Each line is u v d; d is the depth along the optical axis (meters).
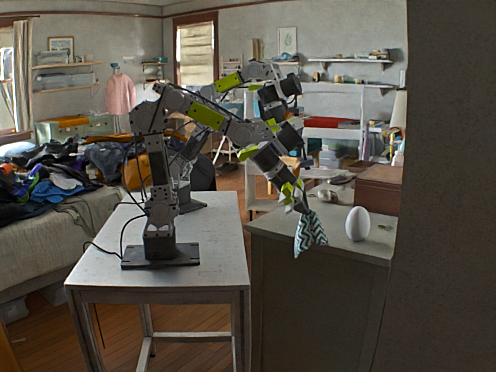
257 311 1.319
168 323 2.095
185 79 6.681
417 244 0.818
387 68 4.621
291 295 1.227
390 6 4.397
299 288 1.202
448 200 0.758
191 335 1.784
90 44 5.628
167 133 2.993
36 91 4.837
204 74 6.407
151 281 0.920
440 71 0.715
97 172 2.604
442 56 0.705
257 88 1.225
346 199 1.473
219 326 2.076
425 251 0.809
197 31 6.318
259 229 1.221
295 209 1.013
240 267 0.993
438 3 0.680
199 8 6.170
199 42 6.339
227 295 0.917
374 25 4.587
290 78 1.182
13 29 4.420
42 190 2.066
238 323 0.936
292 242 1.156
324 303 1.157
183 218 1.337
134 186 2.477
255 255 1.271
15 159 2.706
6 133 4.760
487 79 0.656
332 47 4.999
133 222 1.299
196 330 2.037
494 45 0.628
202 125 1.327
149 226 1.038
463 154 0.720
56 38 5.108
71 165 2.837
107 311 2.180
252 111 3.559
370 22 4.608
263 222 1.265
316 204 1.426
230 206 1.454
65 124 4.879
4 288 1.741
